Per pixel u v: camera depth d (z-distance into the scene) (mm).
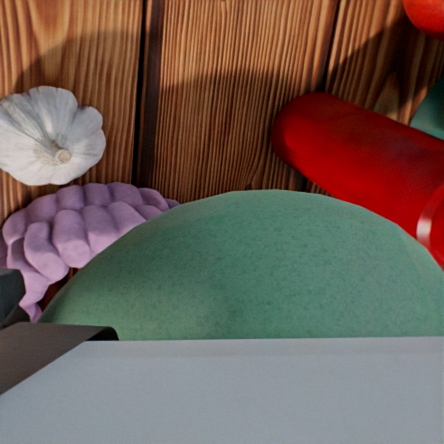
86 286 97
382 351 52
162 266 89
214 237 90
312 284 84
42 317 105
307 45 376
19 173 318
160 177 383
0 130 306
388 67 400
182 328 83
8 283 101
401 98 414
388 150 294
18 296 104
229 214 94
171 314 84
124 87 352
